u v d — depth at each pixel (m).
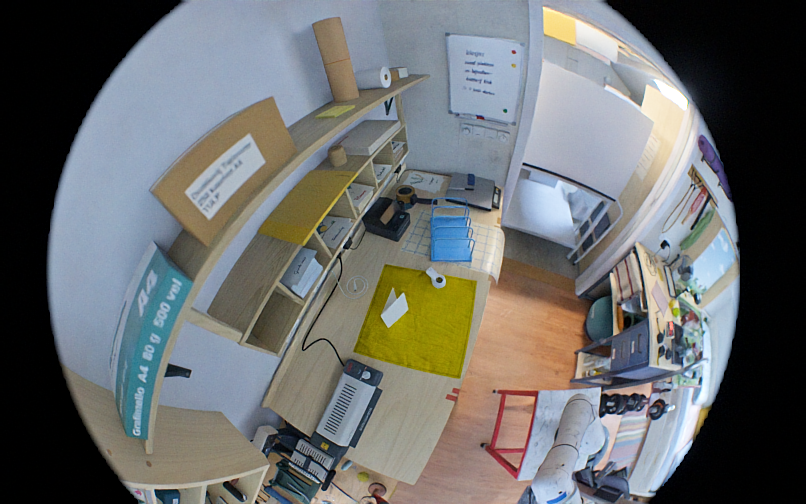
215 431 0.320
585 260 1.566
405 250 0.939
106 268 0.122
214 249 0.229
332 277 0.890
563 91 0.624
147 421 0.092
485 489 0.879
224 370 0.460
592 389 0.620
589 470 0.406
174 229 0.274
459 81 0.679
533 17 0.223
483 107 0.751
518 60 0.461
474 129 0.866
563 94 0.641
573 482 0.194
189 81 0.146
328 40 0.309
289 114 0.437
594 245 1.361
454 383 0.640
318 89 0.474
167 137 0.179
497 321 1.576
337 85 0.447
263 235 0.485
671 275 0.563
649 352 0.472
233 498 0.233
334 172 0.564
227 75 0.217
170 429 0.186
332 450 0.499
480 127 0.843
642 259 0.699
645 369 0.497
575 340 1.346
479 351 1.481
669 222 0.481
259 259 0.444
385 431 0.582
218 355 0.438
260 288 0.401
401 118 0.698
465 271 0.849
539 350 1.387
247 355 0.549
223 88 0.231
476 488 0.901
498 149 0.925
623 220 0.970
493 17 0.318
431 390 0.639
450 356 0.689
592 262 1.424
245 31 0.158
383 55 0.635
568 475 0.202
